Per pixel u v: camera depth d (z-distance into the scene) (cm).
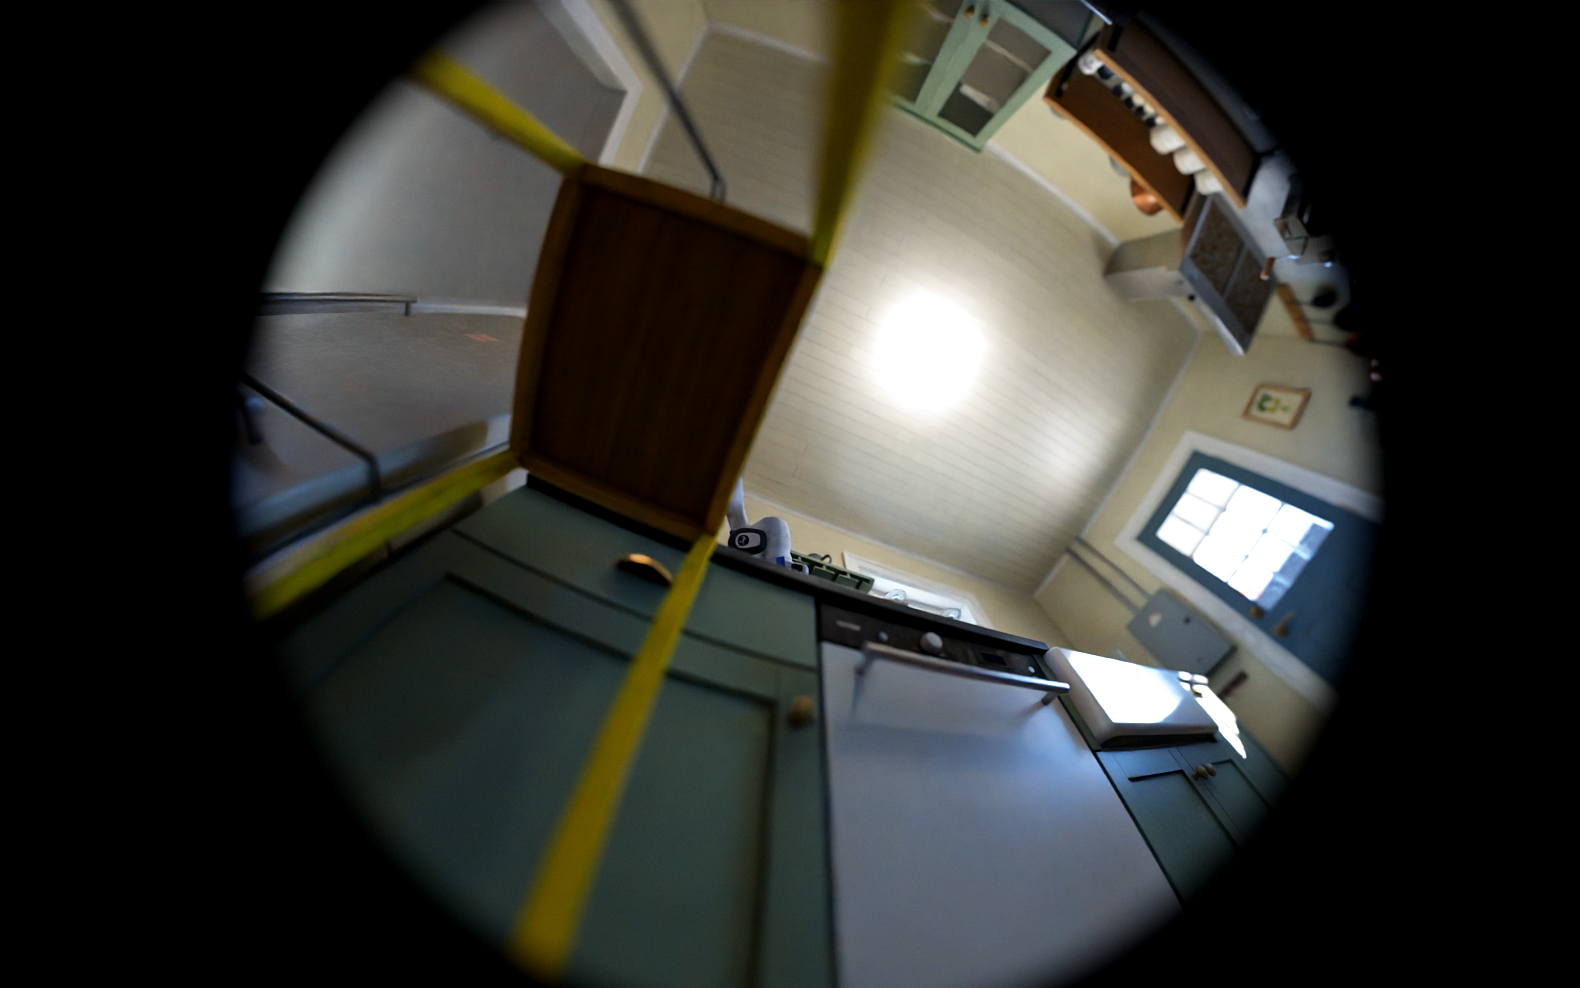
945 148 147.6
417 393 41.7
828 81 9.0
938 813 32.1
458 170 136.7
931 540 242.5
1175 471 181.5
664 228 37.2
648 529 58.1
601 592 43.1
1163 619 153.1
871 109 9.7
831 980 15.8
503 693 26.3
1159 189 91.9
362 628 21.7
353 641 20.2
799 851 24.6
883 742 39.8
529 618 34.9
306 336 36.0
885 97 8.9
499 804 18.4
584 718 28.6
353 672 18.7
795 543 197.1
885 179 155.7
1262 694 93.6
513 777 20.7
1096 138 87.4
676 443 48.2
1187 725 57.5
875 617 64.4
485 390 53.3
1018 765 41.8
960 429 211.1
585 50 79.5
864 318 185.8
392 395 37.9
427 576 30.6
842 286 178.9
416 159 128.5
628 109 113.6
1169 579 163.6
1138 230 140.5
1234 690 105.2
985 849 28.7
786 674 44.6
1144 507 197.0
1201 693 85.8
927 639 60.7
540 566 41.4
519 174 143.5
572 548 47.2
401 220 143.0
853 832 27.9
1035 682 53.9
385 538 24.7
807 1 93.2
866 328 187.9
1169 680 77.2
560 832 14.1
